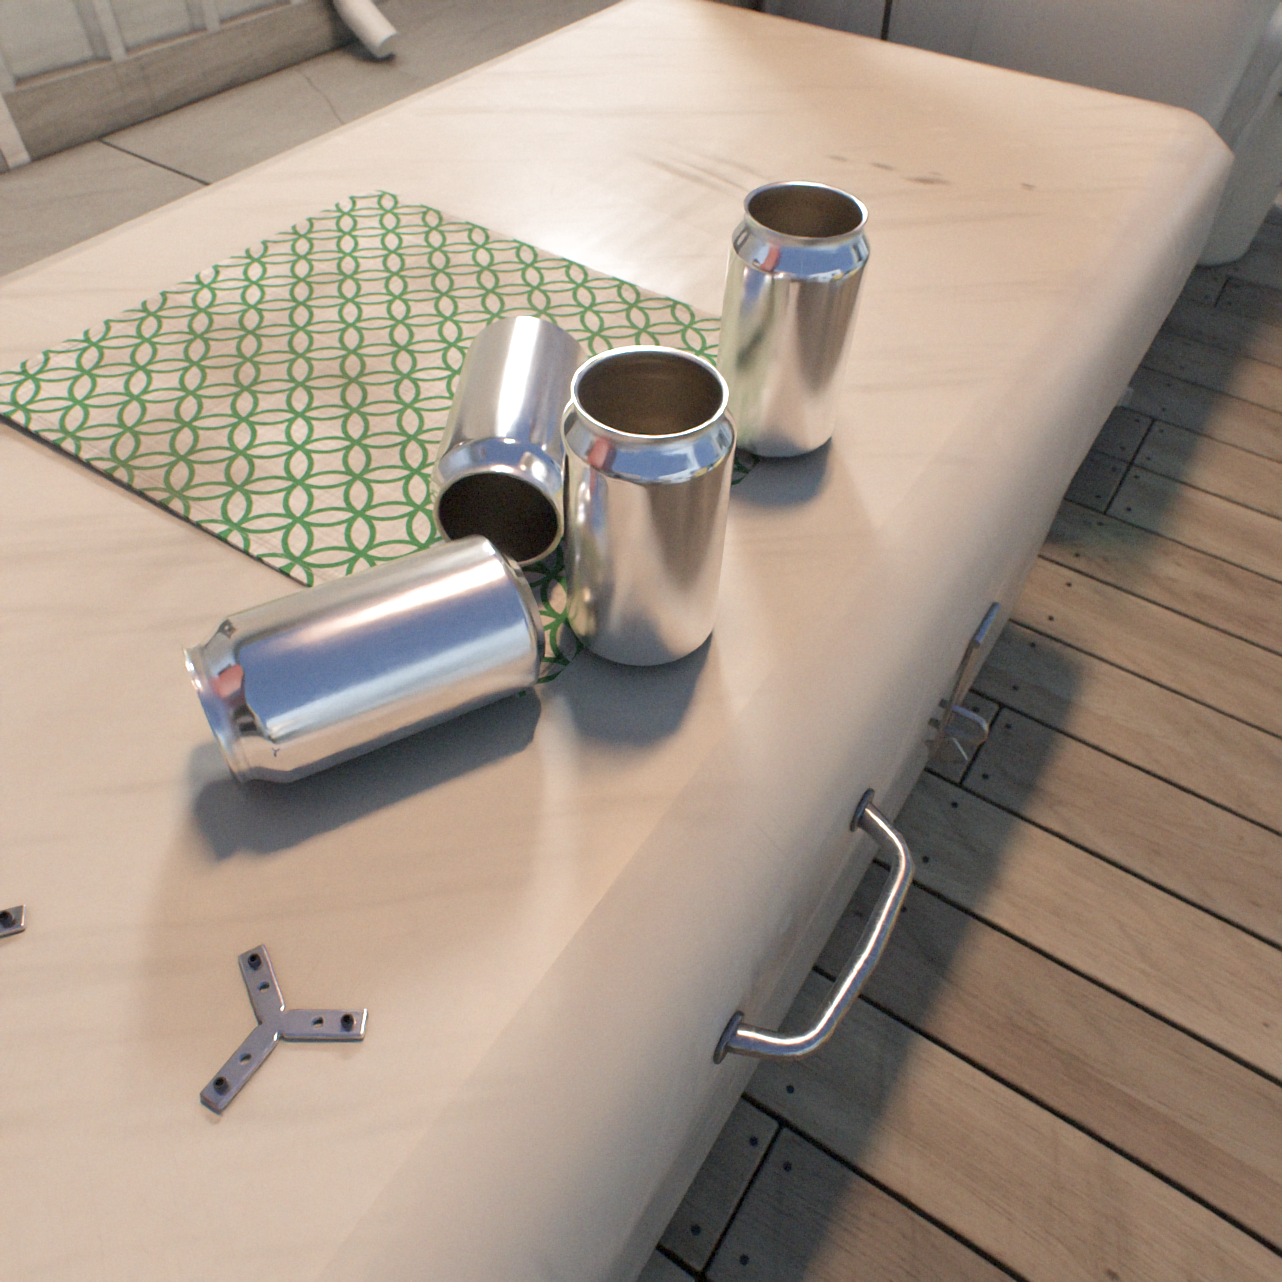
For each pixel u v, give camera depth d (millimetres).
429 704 378
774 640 454
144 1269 286
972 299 662
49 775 395
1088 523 1490
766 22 1024
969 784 1172
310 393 565
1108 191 778
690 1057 379
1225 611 1378
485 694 391
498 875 371
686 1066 379
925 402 582
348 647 361
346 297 633
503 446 437
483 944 353
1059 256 705
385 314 622
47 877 365
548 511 500
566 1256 332
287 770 364
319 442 536
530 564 469
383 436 542
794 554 493
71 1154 305
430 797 392
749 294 474
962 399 585
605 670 438
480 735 413
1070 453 675
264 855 374
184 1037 328
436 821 385
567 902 365
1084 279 688
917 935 1044
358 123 831
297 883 366
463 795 393
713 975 376
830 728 441
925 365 608
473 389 469
